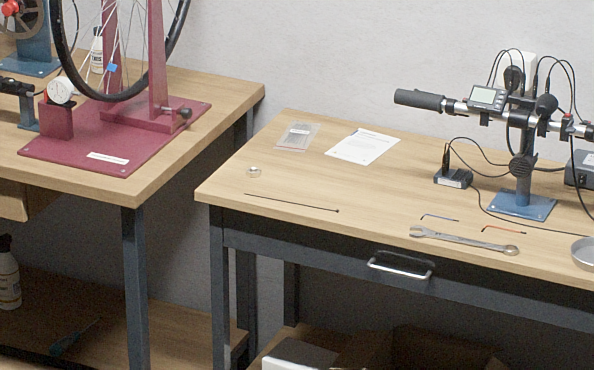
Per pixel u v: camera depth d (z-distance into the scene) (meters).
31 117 3.273
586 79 3.167
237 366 3.835
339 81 3.421
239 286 3.720
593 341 3.433
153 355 3.675
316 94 3.461
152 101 3.231
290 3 3.388
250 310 3.750
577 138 3.234
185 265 3.843
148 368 3.285
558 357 3.491
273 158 3.277
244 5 3.440
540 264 2.892
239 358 3.820
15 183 3.166
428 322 3.603
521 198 3.070
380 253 3.049
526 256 2.918
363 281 3.631
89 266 3.983
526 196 3.069
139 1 3.556
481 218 3.048
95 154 3.158
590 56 3.141
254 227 3.154
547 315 2.946
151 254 3.875
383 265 3.058
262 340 3.843
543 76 3.205
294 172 3.220
